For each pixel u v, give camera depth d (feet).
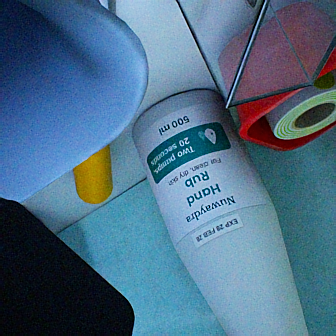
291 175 1.558
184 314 1.639
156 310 1.682
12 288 0.281
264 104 1.217
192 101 1.403
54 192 1.645
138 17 1.132
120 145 1.545
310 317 1.475
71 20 0.368
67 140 0.486
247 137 1.284
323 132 1.413
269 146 1.370
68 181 1.618
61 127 0.483
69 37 0.422
